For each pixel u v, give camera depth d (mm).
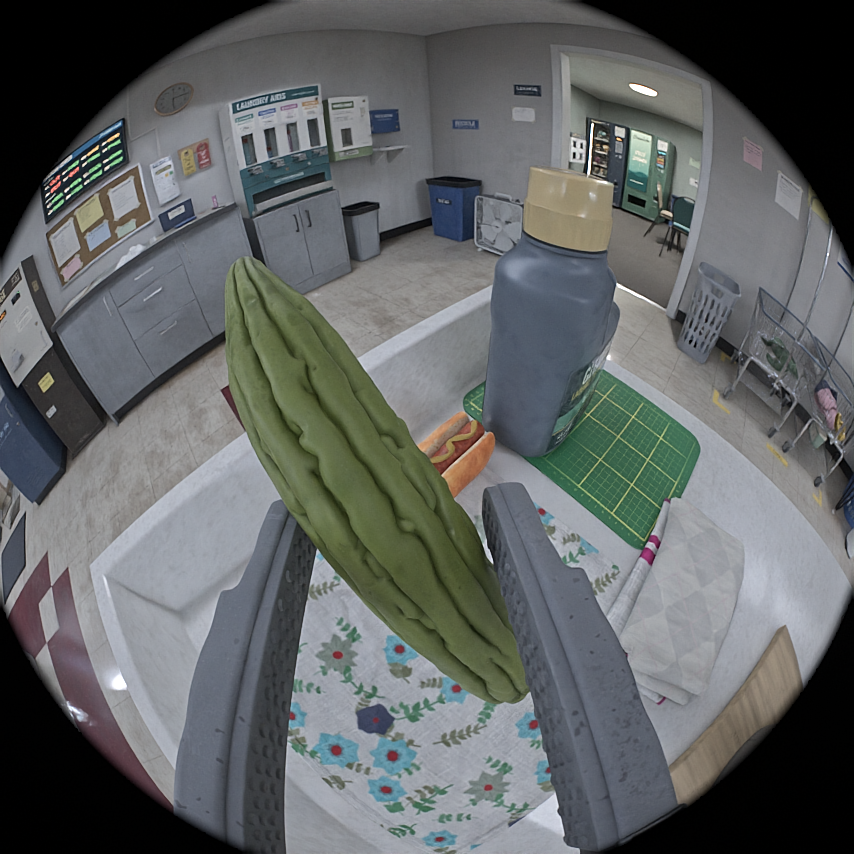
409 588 72
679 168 3403
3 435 756
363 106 1704
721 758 87
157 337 1615
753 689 133
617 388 444
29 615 616
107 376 1427
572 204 184
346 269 2534
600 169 4632
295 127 1555
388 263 2633
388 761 186
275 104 1250
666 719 170
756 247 1134
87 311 1112
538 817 126
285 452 67
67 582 904
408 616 75
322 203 2009
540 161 2036
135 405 1747
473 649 81
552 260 221
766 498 302
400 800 156
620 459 368
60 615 753
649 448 375
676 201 2388
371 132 2027
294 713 213
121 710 559
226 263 1717
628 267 2658
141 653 178
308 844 83
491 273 2431
